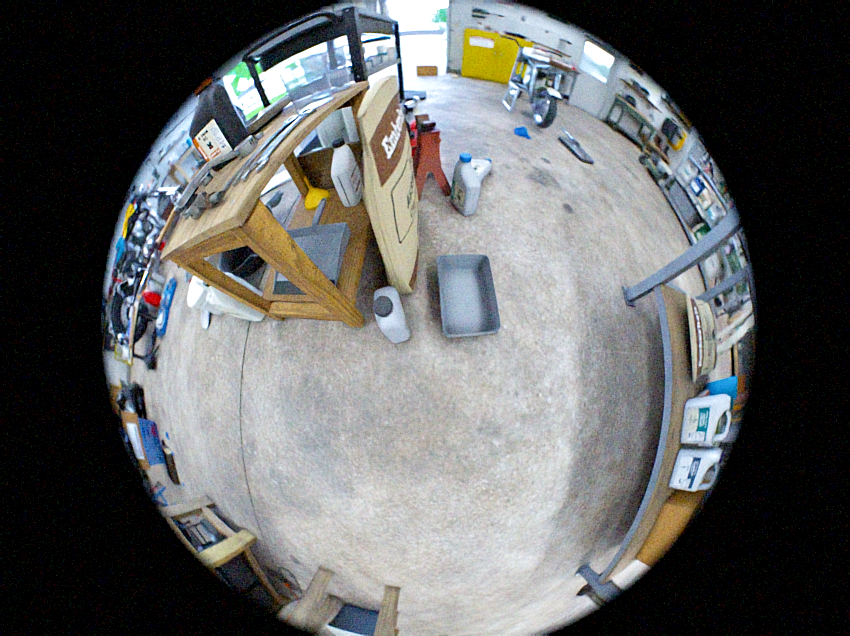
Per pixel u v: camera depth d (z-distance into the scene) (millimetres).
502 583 337
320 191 609
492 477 510
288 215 782
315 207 625
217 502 377
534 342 617
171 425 459
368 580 355
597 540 348
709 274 628
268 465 499
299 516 446
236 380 581
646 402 532
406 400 579
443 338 624
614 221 785
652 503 208
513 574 355
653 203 935
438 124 993
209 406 539
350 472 515
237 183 149
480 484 505
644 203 900
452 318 635
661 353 585
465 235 719
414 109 773
